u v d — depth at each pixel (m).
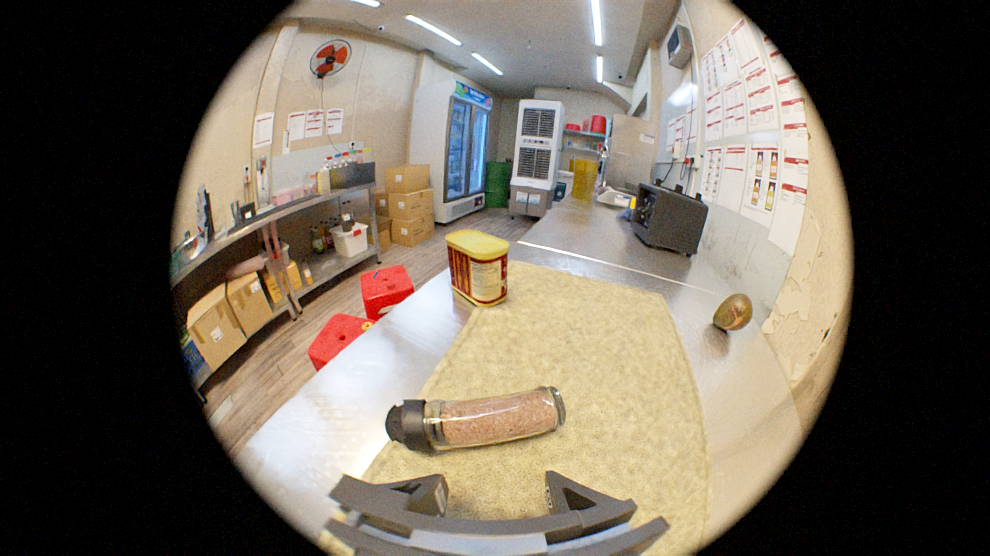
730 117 0.456
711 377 0.191
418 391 0.184
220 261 0.590
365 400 0.157
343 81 1.311
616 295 0.369
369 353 0.211
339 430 0.116
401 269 1.060
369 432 0.128
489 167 3.880
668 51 0.779
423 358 0.223
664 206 0.573
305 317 1.118
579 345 0.259
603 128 3.438
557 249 0.541
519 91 4.215
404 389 0.182
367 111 1.870
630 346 0.257
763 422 0.081
